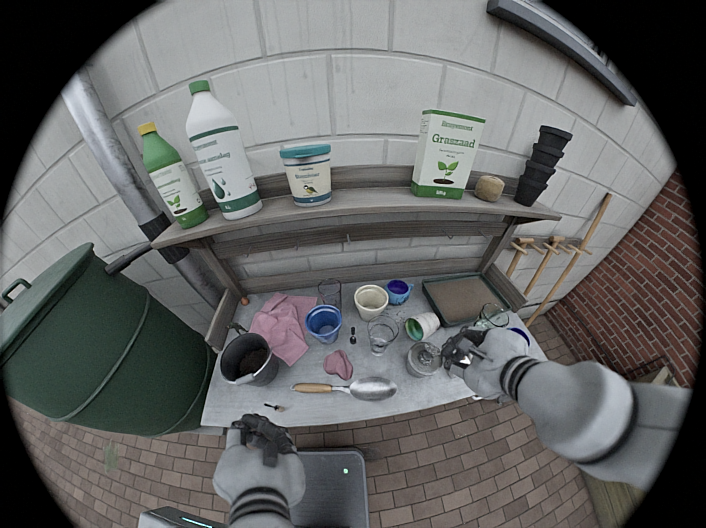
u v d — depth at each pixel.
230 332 0.629
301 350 0.570
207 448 0.956
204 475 0.835
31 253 0.321
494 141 0.403
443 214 0.610
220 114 0.210
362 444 1.016
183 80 0.220
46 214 0.270
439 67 0.267
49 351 0.175
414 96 0.326
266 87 0.283
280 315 0.657
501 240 0.626
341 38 0.222
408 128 0.389
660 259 0.479
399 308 0.679
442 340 0.580
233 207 0.328
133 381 0.371
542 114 0.313
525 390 0.138
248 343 0.510
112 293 0.350
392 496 0.804
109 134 0.200
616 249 0.793
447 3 0.149
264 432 0.249
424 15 0.178
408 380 0.500
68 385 0.209
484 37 0.194
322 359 0.555
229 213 0.337
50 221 0.294
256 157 0.406
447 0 0.144
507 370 0.174
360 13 0.181
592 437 0.061
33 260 0.347
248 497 0.113
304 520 0.589
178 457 0.884
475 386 0.219
